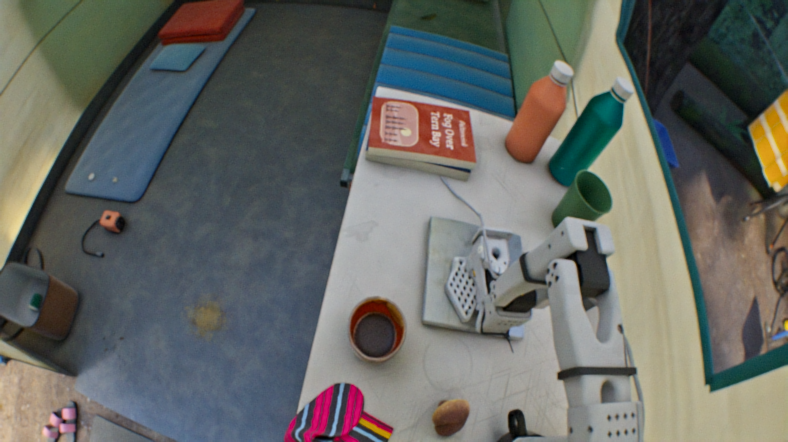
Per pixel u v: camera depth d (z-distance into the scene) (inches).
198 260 57.56
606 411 6.81
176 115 68.53
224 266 57.19
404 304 18.82
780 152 5.73
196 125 68.31
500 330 15.77
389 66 47.98
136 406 49.32
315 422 16.72
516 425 15.84
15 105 44.78
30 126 50.98
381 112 21.40
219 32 75.26
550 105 17.27
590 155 18.34
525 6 53.13
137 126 68.05
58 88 55.81
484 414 16.93
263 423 49.23
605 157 26.09
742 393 8.67
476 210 20.84
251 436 48.57
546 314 18.68
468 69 48.50
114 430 47.80
